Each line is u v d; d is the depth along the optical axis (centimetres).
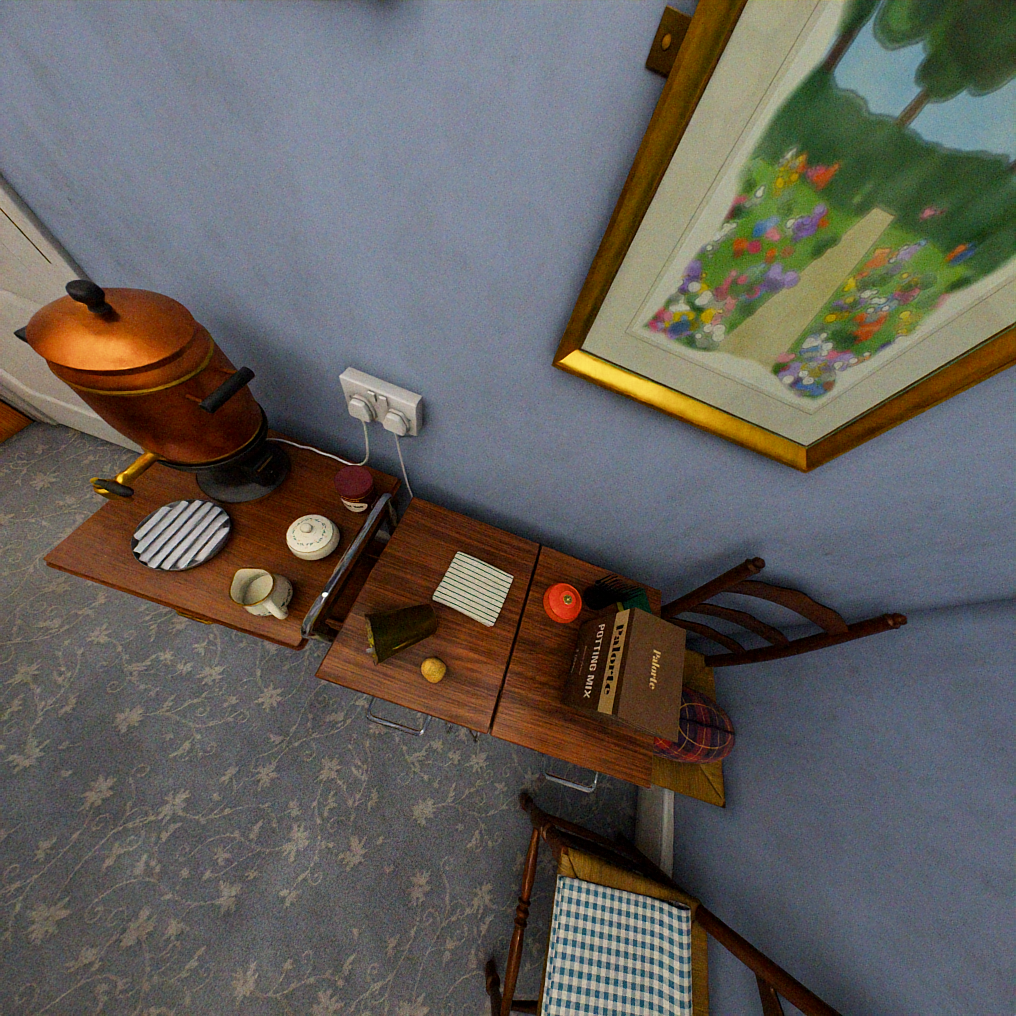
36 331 39.7
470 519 81.0
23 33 33.9
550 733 64.2
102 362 40.4
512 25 25.0
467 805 115.5
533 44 25.5
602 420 54.3
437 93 29.1
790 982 63.1
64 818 93.1
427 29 26.3
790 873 77.6
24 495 125.6
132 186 44.1
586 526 84.5
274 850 99.9
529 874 95.4
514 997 98.1
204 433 52.5
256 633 62.7
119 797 97.3
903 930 59.4
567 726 65.4
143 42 31.8
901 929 59.7
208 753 105.9
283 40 29.1
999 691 59.2
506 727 62.8
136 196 45.1
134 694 108.0
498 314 44.3
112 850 92.6
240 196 41.1
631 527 78.8
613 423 54.1
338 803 107.9
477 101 28.8
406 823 109.7
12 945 82.2
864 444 44.7
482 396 57.5
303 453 80.6
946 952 54.6
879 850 65.7
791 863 78.1
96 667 108.8
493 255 38.5
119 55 33.1
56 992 80.8
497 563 77.5
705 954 78.9
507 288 41.1
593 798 125.4
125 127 38.4
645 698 49.3
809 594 80.9
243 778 105.3
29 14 32.5
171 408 47.2
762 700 98.9
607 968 73.6
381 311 49.1
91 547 61.8
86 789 96.5
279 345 61.4
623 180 30.2
